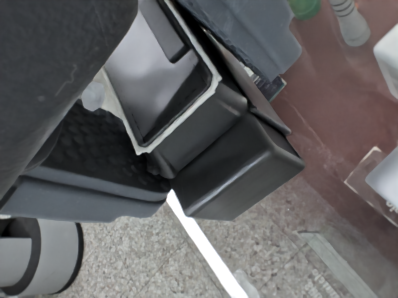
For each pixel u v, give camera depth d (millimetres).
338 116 585
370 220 524
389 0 578
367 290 906
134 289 1362
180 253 1271
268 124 95
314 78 624
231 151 85
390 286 880
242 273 1115
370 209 527
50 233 1486
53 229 1508
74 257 1539
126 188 81
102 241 1526
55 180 68
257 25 68
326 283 965
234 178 83
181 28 79
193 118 76
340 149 571
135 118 81
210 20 66
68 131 81
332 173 570
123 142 100
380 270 899
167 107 76
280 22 71
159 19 82
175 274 1264
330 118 592
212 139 85
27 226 1489
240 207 99
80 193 73
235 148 84
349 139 566
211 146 89
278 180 94
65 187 70
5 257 1357
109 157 84
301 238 1030
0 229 1582
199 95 71
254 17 66
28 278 1422
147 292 1321
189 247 1253
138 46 86
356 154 555
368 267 915
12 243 1387
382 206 421
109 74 91
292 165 90
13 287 1457
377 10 585
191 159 89
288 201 1077
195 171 90
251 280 1092
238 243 1145
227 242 1169
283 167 88
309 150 601
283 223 1071
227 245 1166
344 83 591
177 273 1260
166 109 76
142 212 91
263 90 621
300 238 1032
